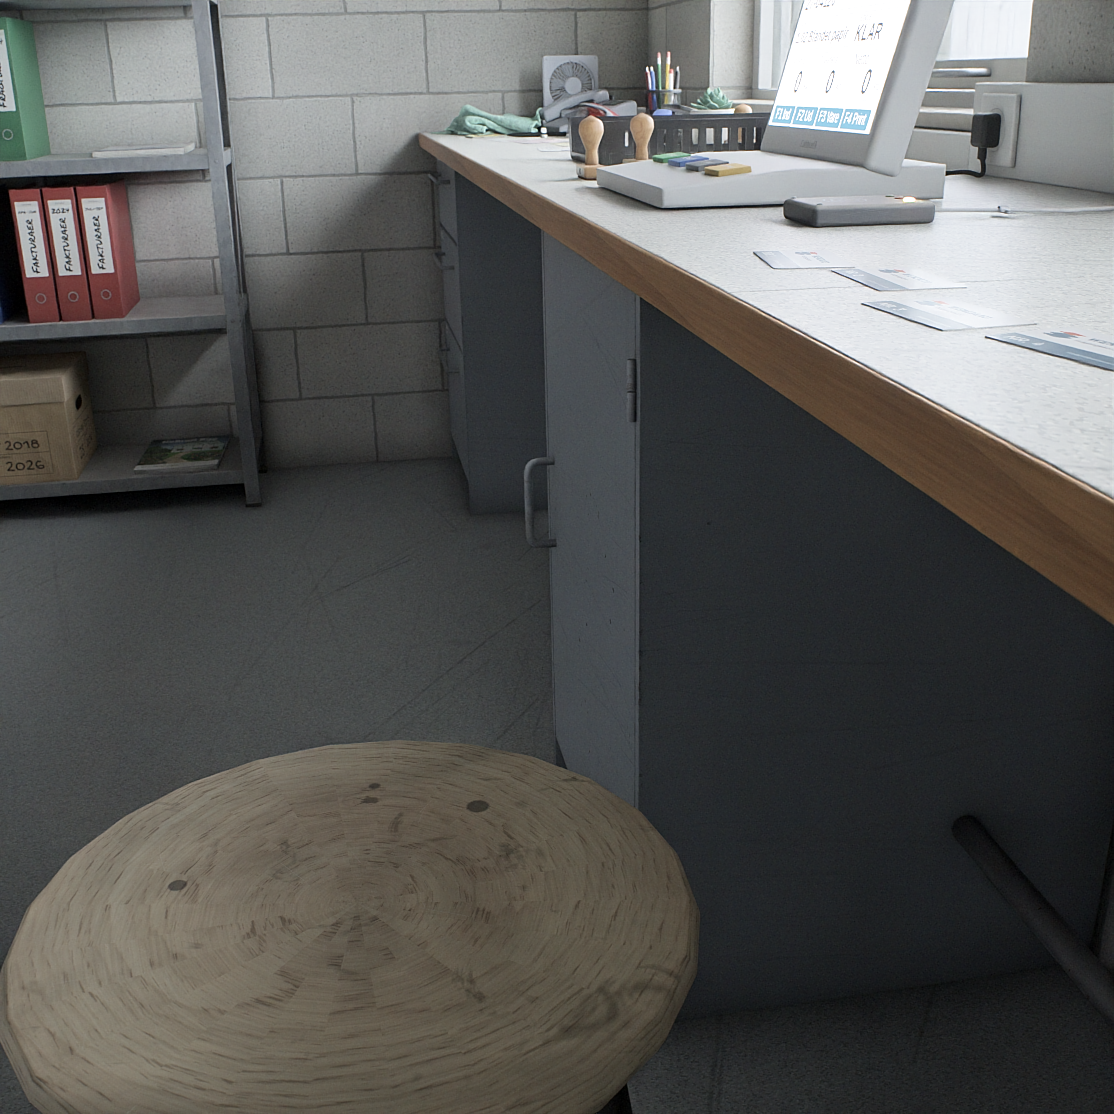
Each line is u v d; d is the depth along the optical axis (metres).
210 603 2.651
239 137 3.250
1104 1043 1.392
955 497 0.467
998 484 0.434
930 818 1.404
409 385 3.556
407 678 2.298
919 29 1.170
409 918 0.577
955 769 1.386
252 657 2.396
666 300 0.868
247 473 3.220
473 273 2.943
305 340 3.463
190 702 2.225
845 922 1.436
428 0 3.210
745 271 0.819
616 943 0.558
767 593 1.269
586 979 0.535
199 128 3.226
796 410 1.204
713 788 1.341
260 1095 0.476
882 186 1.222
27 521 3.184
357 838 0.640
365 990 0.532
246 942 0.563
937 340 0.597
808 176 1.207
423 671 2.324
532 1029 0.508
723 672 1.292
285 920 0.578
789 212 1.094
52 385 3.068
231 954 0.555
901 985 1.485
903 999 1.470
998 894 1.460
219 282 3.370
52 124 3.164
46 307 3.016
